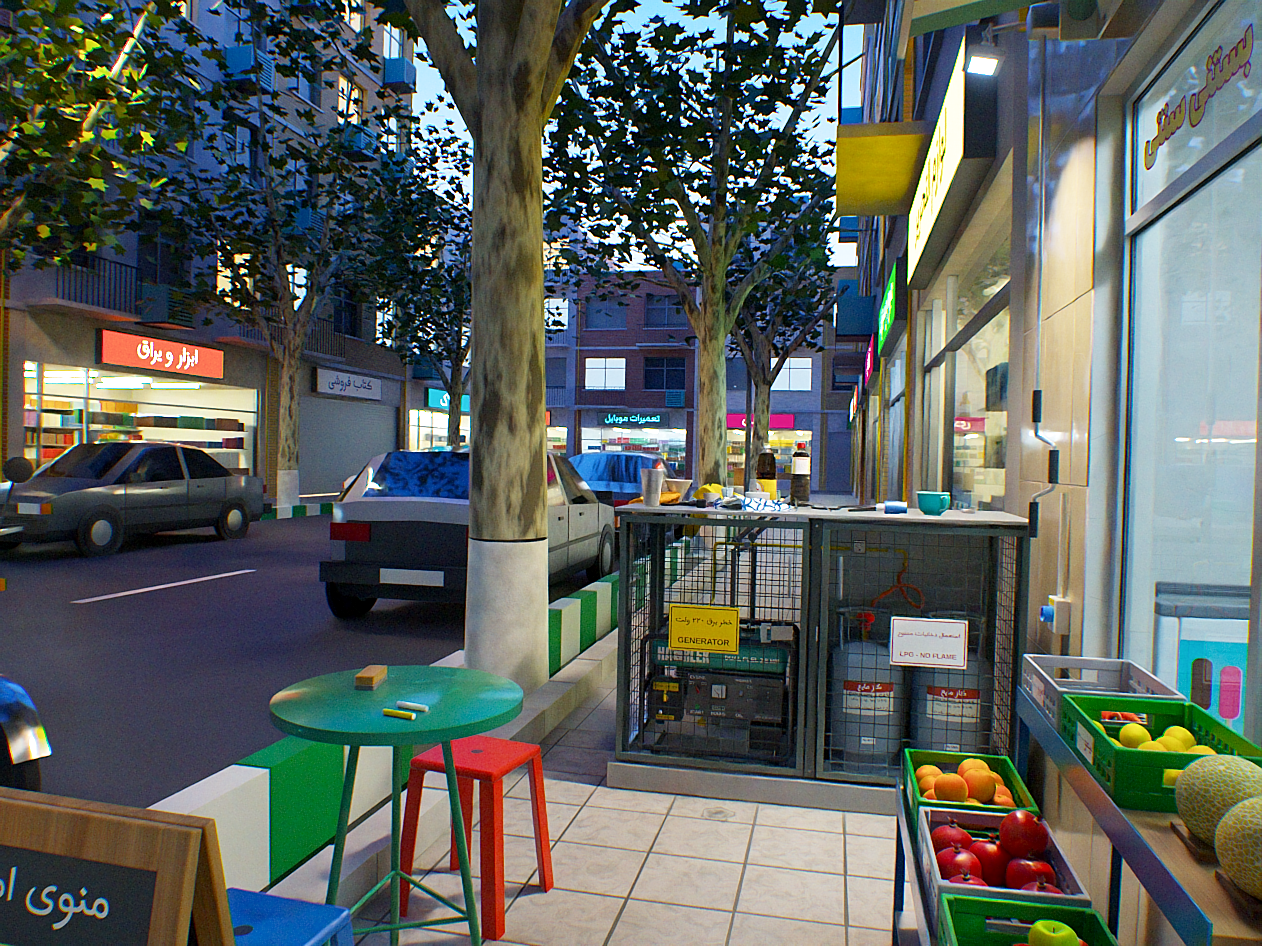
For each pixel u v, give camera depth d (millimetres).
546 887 2532
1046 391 3213
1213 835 1249
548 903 2474
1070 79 2939
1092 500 2666
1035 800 3180
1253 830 1098
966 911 1457
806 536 3190
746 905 2488
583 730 4067
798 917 2426
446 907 2437
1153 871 1234
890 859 2793
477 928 1939
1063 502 2851
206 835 1020
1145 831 1350
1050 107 3220
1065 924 1427
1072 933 1291
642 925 2369
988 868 1676
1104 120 2640
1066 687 2145
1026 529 3052
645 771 3331
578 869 2686
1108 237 2644
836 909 2474
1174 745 1610
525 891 2539
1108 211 2643
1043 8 2644
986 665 3265
